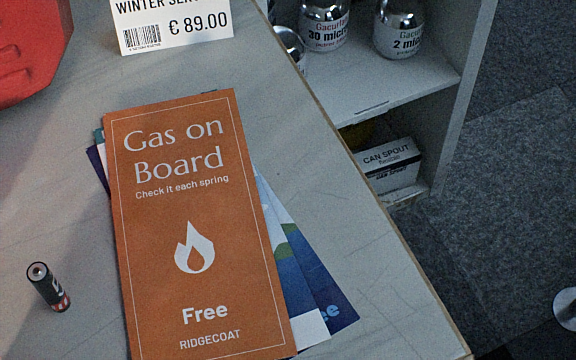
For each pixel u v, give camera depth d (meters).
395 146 1.446
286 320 0.438
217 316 0.440
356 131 1.560
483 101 1.688
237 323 0.437
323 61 1.230
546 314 1.406
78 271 0.462
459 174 1.582
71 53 0.562
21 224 0.481
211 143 0.507
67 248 0.471
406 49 1.200
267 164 0.503
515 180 1.572
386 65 1.224
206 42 0.564
